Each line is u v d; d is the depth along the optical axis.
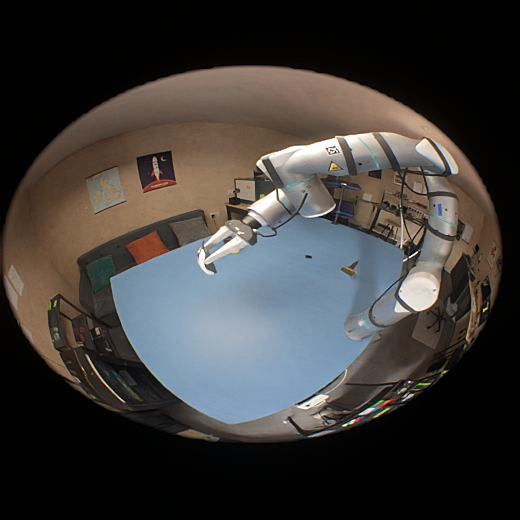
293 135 1.956
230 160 1.771
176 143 1.136
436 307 0.904
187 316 0.549
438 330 0.524
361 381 0.511
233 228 0.429
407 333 0.846
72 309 0.793
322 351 0.391
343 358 0.342
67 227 0.828
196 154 1.421
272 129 1.610
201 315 0.557
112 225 1.322
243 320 0.540
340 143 0.153
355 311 0.526
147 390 0.328
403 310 0.227
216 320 0.539
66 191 0.560
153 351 0.378
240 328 0.508
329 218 2.334
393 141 0.079
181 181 1.589
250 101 0.460
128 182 1.149
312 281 0.703
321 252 0.903
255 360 0.385
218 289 0.681
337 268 0.772
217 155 1.599
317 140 2.128
